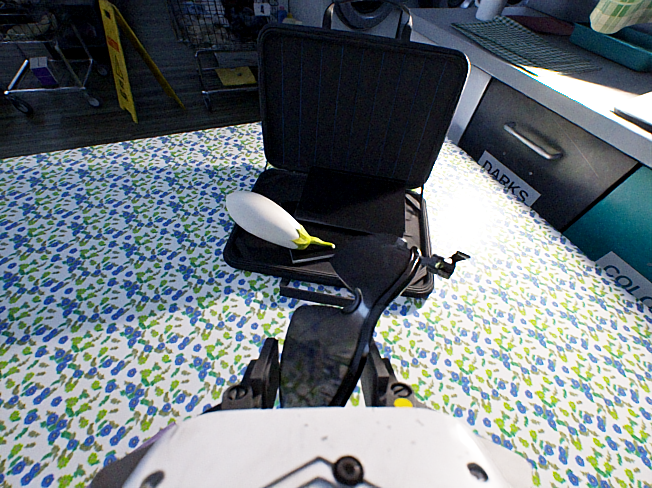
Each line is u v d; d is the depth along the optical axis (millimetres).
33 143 1684
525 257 534
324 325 157
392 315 436
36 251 451
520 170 714
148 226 501
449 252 525
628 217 546
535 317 456
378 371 129
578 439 354
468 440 79
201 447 75
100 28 2285
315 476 67
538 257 537
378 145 562
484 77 729
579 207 617
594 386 396
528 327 444
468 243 543
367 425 83
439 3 1945
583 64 672
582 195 606
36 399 330
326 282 447
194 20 1843
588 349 430
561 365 411
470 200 623
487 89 742
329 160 597
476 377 390
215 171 609
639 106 528
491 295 475
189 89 2260
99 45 2371
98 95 2083
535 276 508
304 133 564
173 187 567
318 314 161
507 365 404
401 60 462
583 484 326
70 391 338
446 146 753
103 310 402
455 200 619
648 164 485
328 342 153
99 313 399
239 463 70
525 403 375
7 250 447
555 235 578
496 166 771
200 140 673
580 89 586
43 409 325
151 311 407
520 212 613
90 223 494
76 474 294
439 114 511
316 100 520
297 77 498
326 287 456
